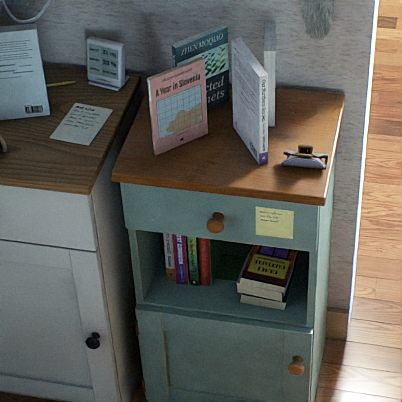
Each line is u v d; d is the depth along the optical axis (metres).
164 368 2.427
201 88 2.040
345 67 2.188
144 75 2.321
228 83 2.174
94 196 2.072
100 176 2.098
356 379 2.624
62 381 2.478
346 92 2.229
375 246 2.988
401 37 3.823
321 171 2.014
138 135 2.125
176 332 2.343
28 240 2.161
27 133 2.146
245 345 2.319
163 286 2.354
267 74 1.901
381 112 3.477
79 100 2.228
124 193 2.081
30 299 2.301
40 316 2.332
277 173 2.015
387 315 2.784
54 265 2.195
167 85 1.985
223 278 2.364
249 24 2.171
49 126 2.161
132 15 2.222
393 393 2.586
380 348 2.698
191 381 2.450
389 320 2.770
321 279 2.296
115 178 2.042
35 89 2.145
